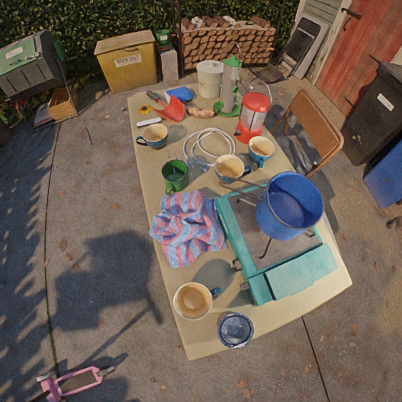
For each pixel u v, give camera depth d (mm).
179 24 1629
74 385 793
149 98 924
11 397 726
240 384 884
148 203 653
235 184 686
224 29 1773
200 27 1723
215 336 467
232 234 529
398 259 1189
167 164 638
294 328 1034
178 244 533
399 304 1021
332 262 469
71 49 1874
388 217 1372
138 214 1407
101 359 941
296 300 505
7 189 1517
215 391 869
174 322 1076
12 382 778
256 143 725
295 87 2226
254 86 2179
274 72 2196
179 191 668
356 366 862
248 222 541
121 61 1780
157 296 1149
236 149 760
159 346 1003
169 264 562
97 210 1419
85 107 2032
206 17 1792
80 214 1402
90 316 1067
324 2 1496
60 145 1753
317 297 504
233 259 568
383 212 1393
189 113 835
